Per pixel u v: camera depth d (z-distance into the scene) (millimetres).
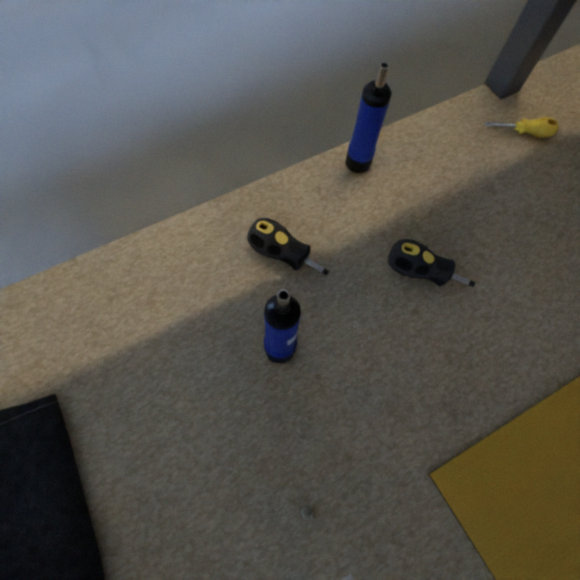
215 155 837
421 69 948
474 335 535
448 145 643
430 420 495
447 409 500
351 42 968
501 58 647
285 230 537
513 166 634
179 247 559
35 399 482
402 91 922
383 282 555
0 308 518
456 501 461
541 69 710
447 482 468
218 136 854
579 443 490
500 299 555
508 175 628
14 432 450
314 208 591
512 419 499
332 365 512
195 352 510
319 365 512
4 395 482
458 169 627
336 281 553
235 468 466
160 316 524
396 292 551
